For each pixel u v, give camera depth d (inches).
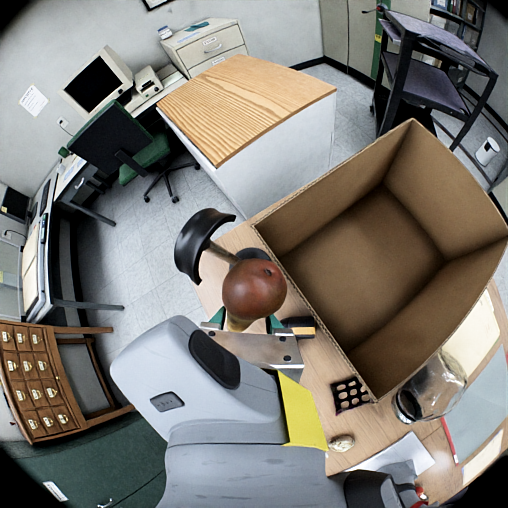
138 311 56.24
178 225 61.64
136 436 29.20
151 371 2.79
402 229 18.13
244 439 2.20
